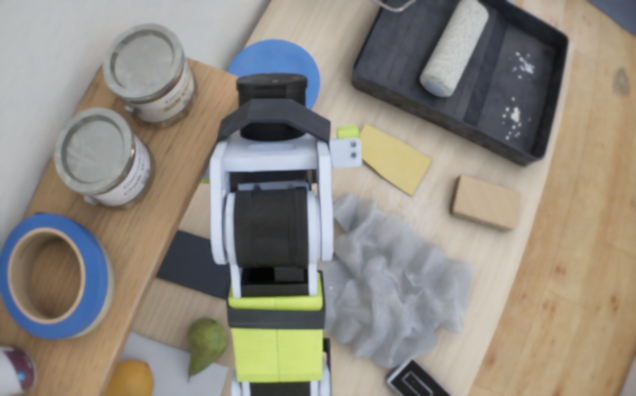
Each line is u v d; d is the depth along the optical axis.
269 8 0.889
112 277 0.444
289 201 0.352
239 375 0.390
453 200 0.802
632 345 1.506
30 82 0.392
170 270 0.780
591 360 1.500
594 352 1.507
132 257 0.454
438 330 0.773
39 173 0.467
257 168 0.373
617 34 1.788
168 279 0.777
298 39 0.876
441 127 0.844
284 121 0.368
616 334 1.518
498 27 0.872
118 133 0.409
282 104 0.374
